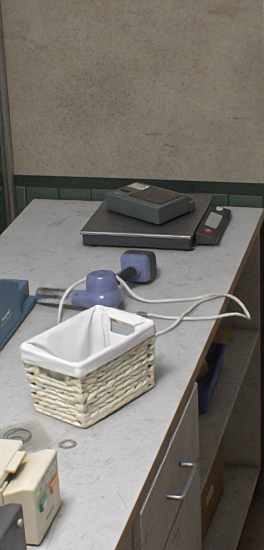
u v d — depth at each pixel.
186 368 2.614
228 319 3.605
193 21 3.327
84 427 2.399
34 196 3.643
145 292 2.980
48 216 3.486
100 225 3.271
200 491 2.847
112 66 3.432
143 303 2.923
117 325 2.821
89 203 3.566
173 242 3.194
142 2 3.341
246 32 3.304
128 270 2.959
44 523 2.069
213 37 3.331
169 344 2.721
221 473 3.600
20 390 2.559
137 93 3.445
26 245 3.294
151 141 3.489
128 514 2.129
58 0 3.395
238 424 3.730
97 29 3.401
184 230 3.210
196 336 2.750
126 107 3.468
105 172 3.559
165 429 2.388
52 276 3.095
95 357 2.364
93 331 2.564
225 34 3.320
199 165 3.482
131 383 2.481
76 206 3.549
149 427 2.398
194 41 3.348
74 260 3.183
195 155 3.474
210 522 3.500
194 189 3.513
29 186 3.634
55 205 3.565
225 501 3.606
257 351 3.621
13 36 3.467
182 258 3.161
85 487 2.213
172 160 3.496
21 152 3.598
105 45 3.413
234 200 3.498
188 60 3.373
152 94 3.435
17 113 3.554
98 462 2.289
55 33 3.434
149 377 2.526
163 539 2.381
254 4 3.269
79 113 3.509
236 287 3.560
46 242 3.306
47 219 3.464
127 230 3.229
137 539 2.211
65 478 2.244
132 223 3.273
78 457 2.309
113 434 2.380
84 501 2.172
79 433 2.389
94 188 3.586
